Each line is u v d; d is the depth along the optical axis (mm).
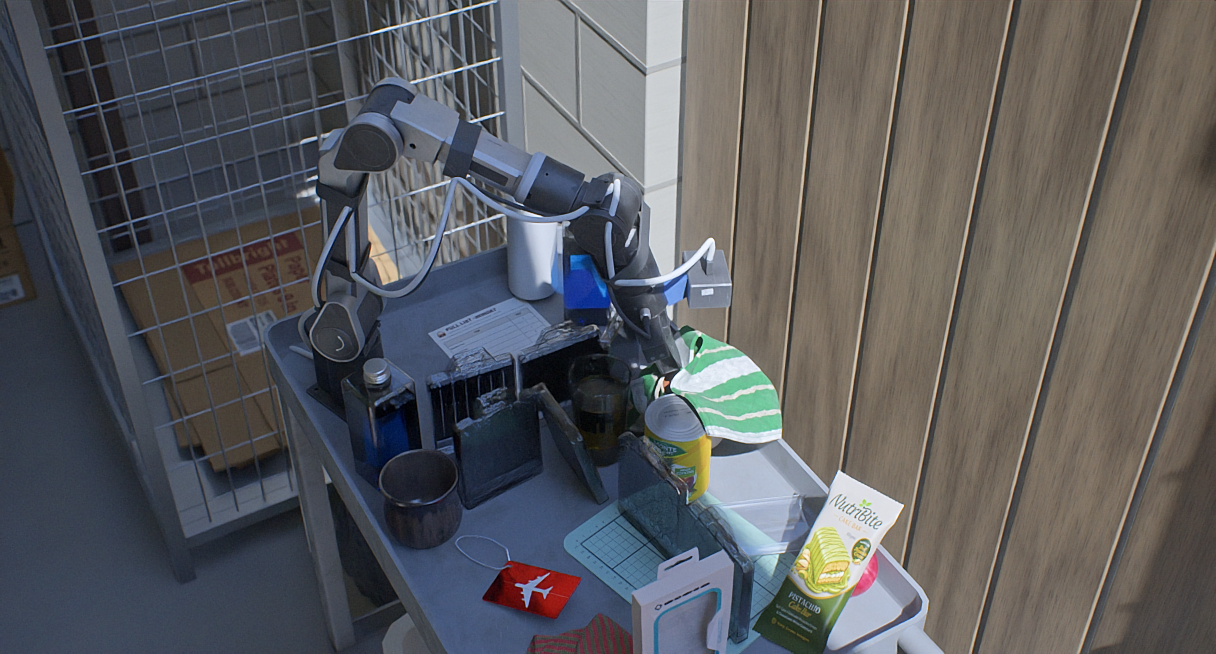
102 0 3190
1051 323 1479
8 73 2378
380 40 2996
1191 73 1214
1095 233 1379
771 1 1743
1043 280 1468
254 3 3378
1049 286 1463
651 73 1987
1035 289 1484
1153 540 1449
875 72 1605
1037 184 1429
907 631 1448
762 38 1788
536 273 1877
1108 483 1482
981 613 1778
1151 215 1307
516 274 1885
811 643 1470
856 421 1889
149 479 2392
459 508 1573
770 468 1677
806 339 1935
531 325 1874
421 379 1795
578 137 2260
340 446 1705
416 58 2829
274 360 1760
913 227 1637
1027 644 1707
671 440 1567
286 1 3416
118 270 3032
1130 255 1347
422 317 1887
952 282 1605
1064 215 1409
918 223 1626
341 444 1708
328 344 1665
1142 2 1242
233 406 2703
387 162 1477
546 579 1528
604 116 2150
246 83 3486
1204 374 1313
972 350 1614
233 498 2578
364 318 1672
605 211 1477
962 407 1667
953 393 1674
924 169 1583
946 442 1719
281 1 3408
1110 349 1413
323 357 1729
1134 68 1268
